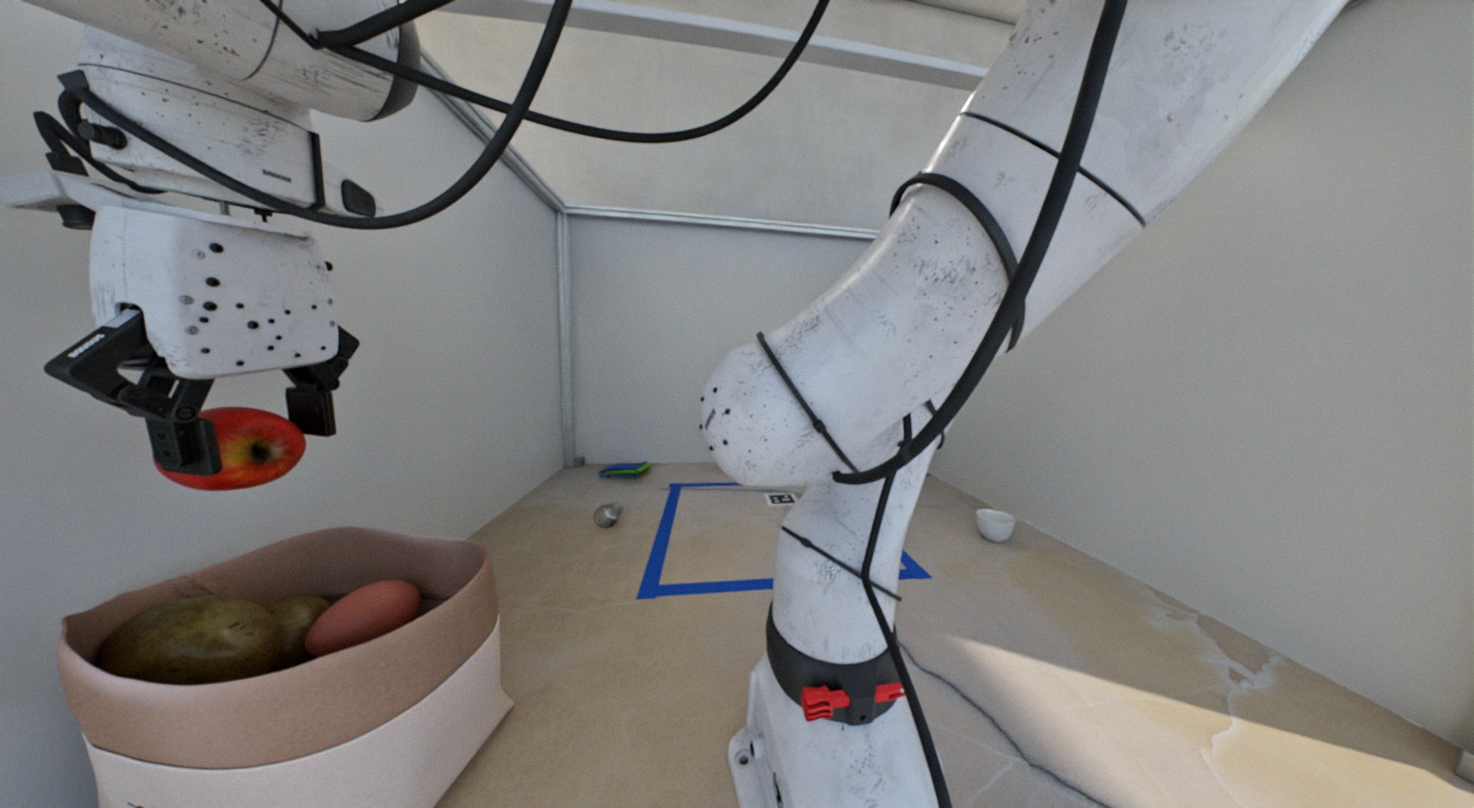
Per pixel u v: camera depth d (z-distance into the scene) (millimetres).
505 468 853
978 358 120
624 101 1188
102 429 264
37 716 230
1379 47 370
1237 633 491
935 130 1352
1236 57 113
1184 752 332
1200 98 120
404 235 554
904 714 279
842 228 1250
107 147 173
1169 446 583
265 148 205
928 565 664
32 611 230
